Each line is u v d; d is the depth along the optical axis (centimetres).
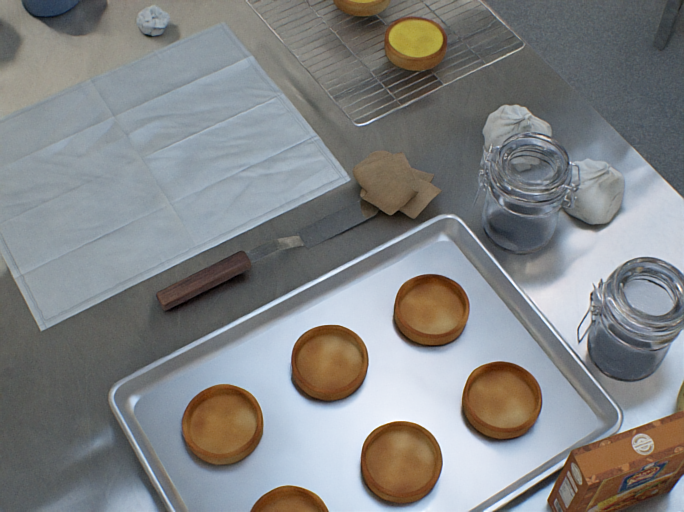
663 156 245.7
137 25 139.7
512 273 118.6
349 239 121.2
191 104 133.1
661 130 250.5
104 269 118.6
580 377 109.6
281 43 139.6
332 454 105.7
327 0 144.6
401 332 113.8
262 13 140.5
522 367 108.9
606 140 130.1
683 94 257.5
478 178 115.0
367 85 135.2
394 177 120.1
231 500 102.8
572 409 108.6
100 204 124.0
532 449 106.0
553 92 134.8
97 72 136.6
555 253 120.2
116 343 113.2
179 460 105.2
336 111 132.6
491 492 103.3
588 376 108.5
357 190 125.3
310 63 137.5
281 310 114.3
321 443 106.4
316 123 131.4
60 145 129.2
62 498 103.0
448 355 112.2
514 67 137.3
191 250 120.2
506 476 104.3
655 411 108.7
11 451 105.9
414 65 133.2
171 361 109.7
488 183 114.8
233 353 112.3
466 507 102.4
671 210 123.9
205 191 125.1
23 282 117.6
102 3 144.3
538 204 110.3
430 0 144.7
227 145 129.2
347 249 120.4
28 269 118.6
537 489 103.8
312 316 115.0
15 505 102.5
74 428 107.4
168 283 117.7
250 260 117.7
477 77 136.2
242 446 103.8
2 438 106.7
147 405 108.7
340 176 126.4
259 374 110.8
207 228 122.0
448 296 115.6
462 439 106.6
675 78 260.6
